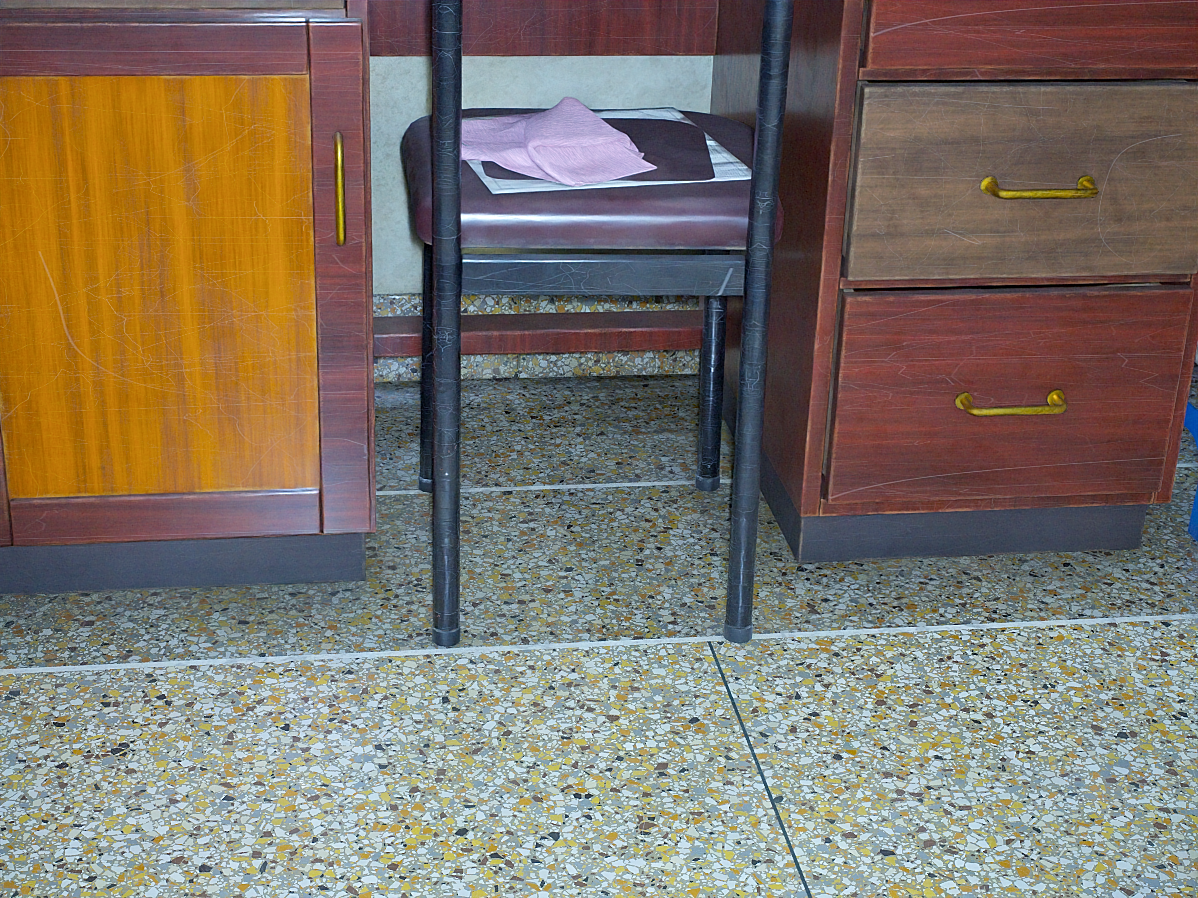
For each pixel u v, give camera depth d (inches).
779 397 82.35
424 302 83.19
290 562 78.44
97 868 61.81
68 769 66.67
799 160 77.89
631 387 98.42
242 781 66.36
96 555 77.09
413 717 70.29
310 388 73.71
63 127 68.36
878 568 81.73
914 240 74.52
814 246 76.06
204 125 69.04
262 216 70.70
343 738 68.93
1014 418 78.33
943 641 76.40
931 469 78.75
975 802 66.60
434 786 66.45
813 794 66.72
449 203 68.75
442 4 65.52
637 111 81.39
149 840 63.21
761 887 62.00
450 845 63.48
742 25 86.87
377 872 62.08
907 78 72.56
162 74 67.84
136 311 71.49
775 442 83.29
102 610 76.52
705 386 85.74
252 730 69.20
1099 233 75.51
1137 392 78.65
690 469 89.91
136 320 71.63
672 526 84.63
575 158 73.64
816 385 77.24
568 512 85.53
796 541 81.88
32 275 70.38
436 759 67.93
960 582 80.85
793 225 79.15
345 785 66.34
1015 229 74.93
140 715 69.84
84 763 67.03
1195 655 76.05
